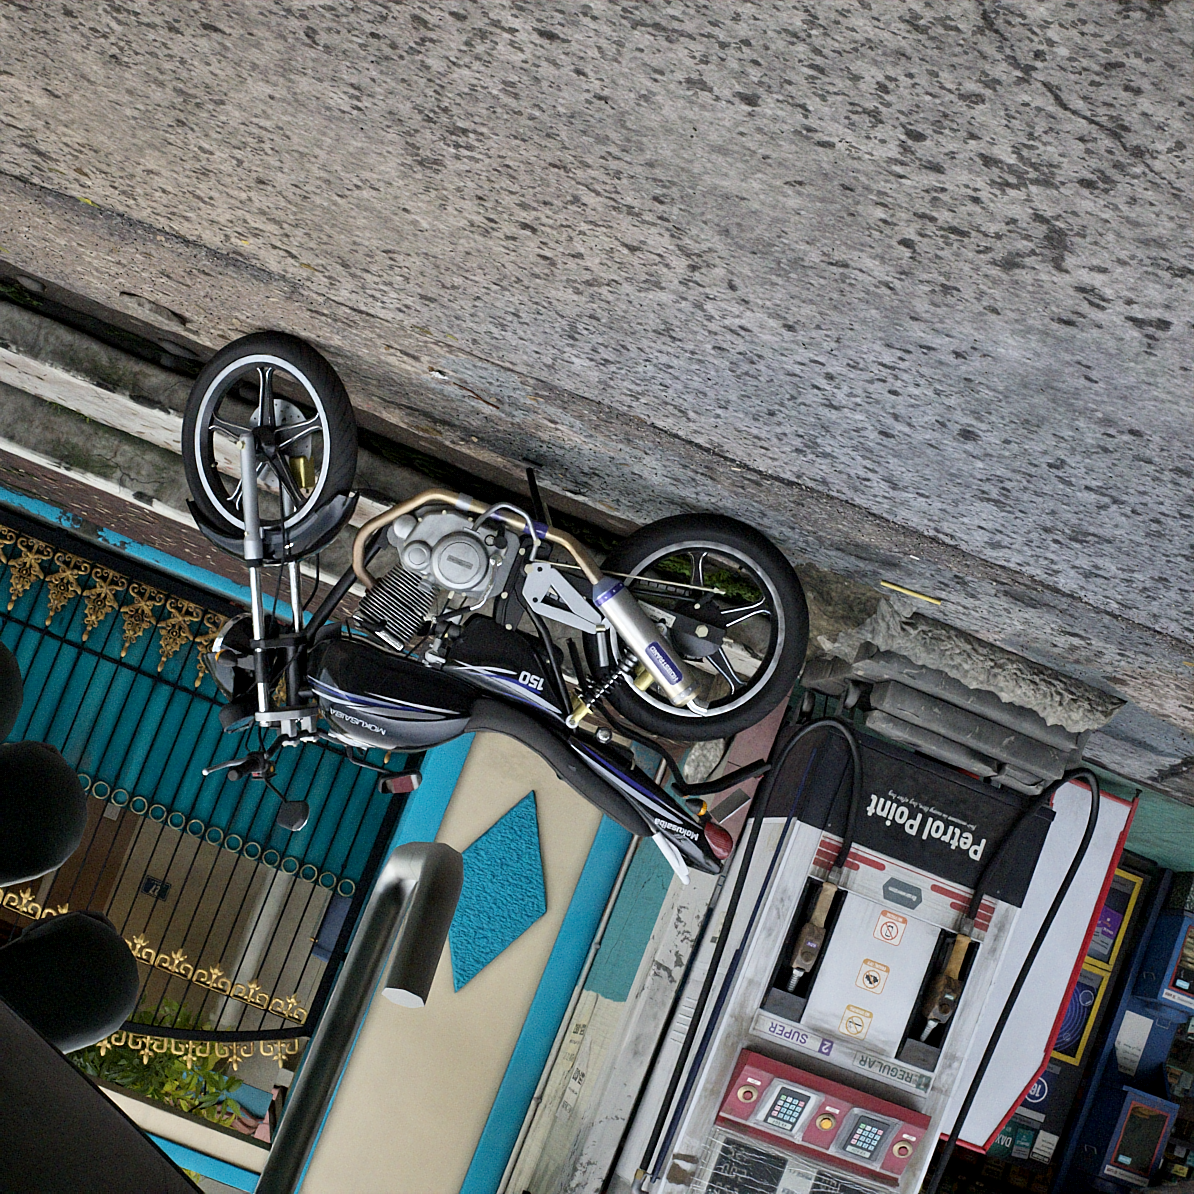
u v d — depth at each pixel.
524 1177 7.932
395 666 6.051
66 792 0.224
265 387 6.116
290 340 6.032
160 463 7.332
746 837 7.298
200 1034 8.301
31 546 8.389
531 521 6.038
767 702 6.231
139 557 8.352
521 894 8.407
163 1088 10.558
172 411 6.747
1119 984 13.000
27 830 0.221
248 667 6.114
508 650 6.086
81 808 0.227
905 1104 6.793
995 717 6.714
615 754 6.149
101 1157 0.119
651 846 8.121
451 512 6.051
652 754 8.539
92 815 13.647
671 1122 6.698
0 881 0.224
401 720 6.045
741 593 6.989
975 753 6.850
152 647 8.444
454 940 8.342
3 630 8.338
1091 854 7.864
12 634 8.342
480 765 8.456
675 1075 6.748
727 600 7.044
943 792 6.904
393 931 0.324
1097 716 6.577
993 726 6.768
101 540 8.323
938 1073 6.822
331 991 8.488
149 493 7.316
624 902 8.178
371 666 6.020
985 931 6.888
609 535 7.008
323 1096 0.321
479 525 5.984
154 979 13.622
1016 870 6.934
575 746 6.106
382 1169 8.235
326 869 8.486
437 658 6.072
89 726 8.366
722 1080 6.690
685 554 6.912
